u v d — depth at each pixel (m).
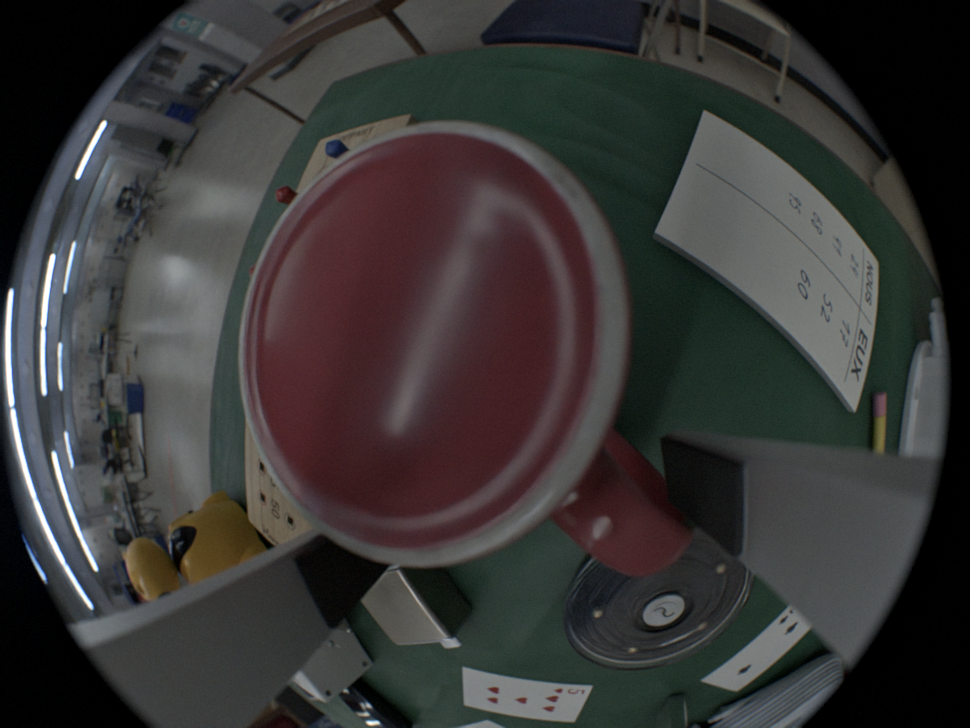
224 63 2.391
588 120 0.120
